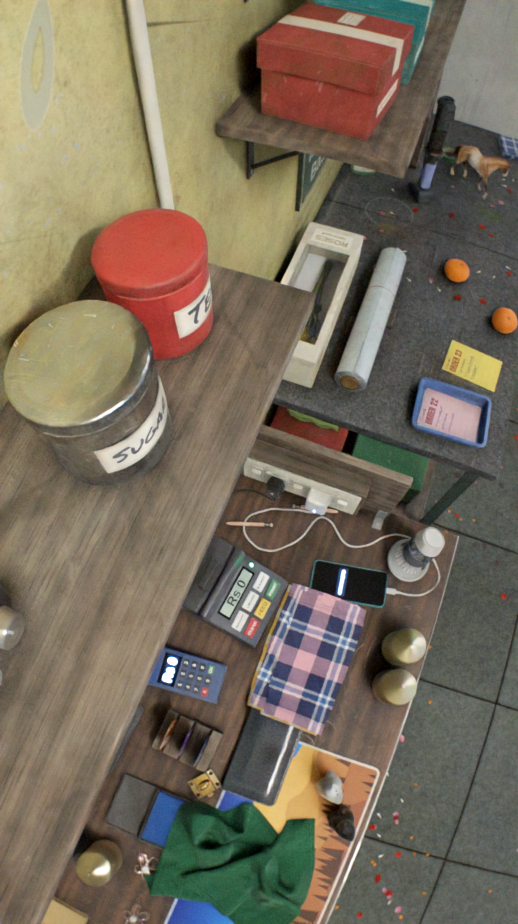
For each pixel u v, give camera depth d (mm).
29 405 316
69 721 334
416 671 970
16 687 343
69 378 322
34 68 315
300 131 612
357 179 1531
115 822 851
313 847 828
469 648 1682
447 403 1172
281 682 961
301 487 998
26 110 328
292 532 1099
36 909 275
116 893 792
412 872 1369
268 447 995
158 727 934
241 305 484
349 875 1376
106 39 369
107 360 327
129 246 385
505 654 1666
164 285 373
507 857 1365
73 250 462
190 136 584
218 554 969
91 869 738
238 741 922
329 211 1462
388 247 1397
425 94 664
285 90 586
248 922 765
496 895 1311
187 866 815
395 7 590
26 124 336
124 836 842
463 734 1558
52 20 306
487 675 1639
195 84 540
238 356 460
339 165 1548
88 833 843
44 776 317
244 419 433
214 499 404
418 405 1171
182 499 404
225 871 790
